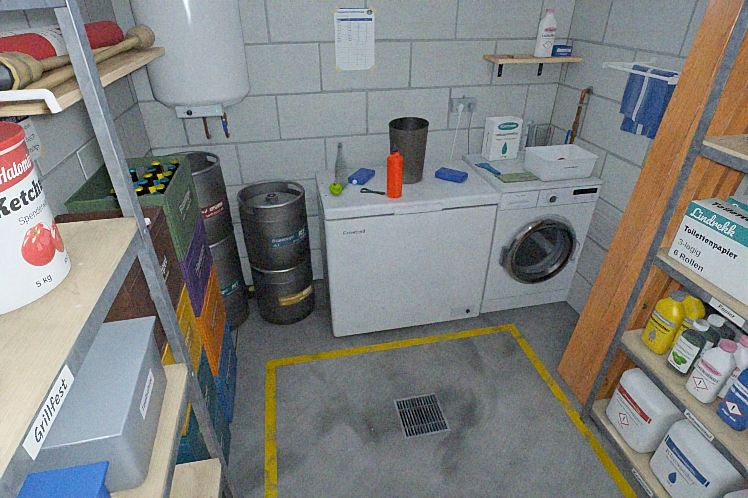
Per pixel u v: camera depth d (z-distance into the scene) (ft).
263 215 6.941
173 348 3.204
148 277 2.848
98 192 4.846
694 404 4.467
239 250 8.752
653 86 5.442
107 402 2.278
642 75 5.606
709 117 3.884
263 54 6.946
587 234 7.946
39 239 1.851
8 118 3.585
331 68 7.283
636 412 5.363
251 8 6.572
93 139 5.195
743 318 3.783
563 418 6.398
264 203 7.333
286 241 7.285
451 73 7.753
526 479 5.588
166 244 4.158
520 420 6.377
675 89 4.802
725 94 4.245
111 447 2.180
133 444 2.320
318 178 7.433
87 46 2.073
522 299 8.491
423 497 5.396
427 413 6.499
